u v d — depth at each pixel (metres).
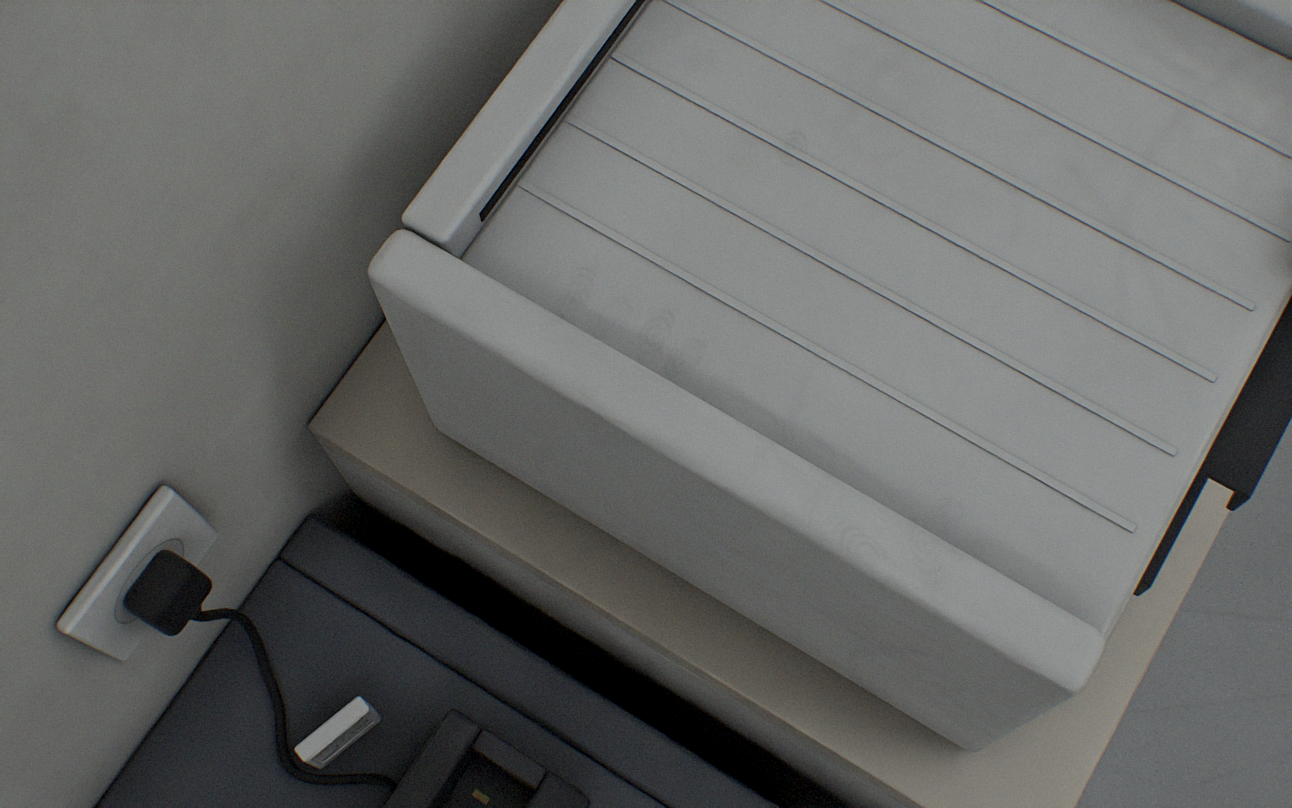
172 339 0.687
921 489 0.652
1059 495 0.651
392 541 1.113
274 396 0.819
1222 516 0.853
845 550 0.619
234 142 0.645
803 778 0.964
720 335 0.676
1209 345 0.673
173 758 0.901
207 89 0.606
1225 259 0.687
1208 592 1.599
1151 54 0.722
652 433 0.636
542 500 0.859
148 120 0.581
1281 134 0.708
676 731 1.130
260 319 0.755
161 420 0.718
